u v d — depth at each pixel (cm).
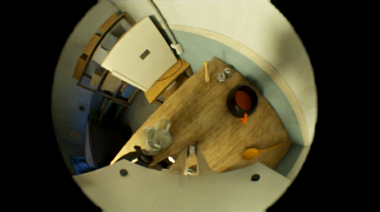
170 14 23.3
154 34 40.8
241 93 24.4
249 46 14.1
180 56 73.2
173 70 75.2
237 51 19.9
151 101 75.1
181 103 32.7
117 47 30.9
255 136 19.8
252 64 18.2
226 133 24.3
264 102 20.9
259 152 16.5
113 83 111.8
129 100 164.9
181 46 51.7
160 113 35.0
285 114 12.8
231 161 20.7
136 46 40.0
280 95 13.0
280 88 11.6
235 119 24.3
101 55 64.2
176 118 31.9
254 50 13.6
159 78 78.9
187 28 27.5
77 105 73.3
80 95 74.7
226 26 14.3
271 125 17.7
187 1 11.7
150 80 72.0
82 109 89.6
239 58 21.7
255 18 5.1
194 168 24.4
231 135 23.5
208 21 17.1
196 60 53.9
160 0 14.1
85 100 92.9
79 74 42.8
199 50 39.4
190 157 26.2
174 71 74.4
